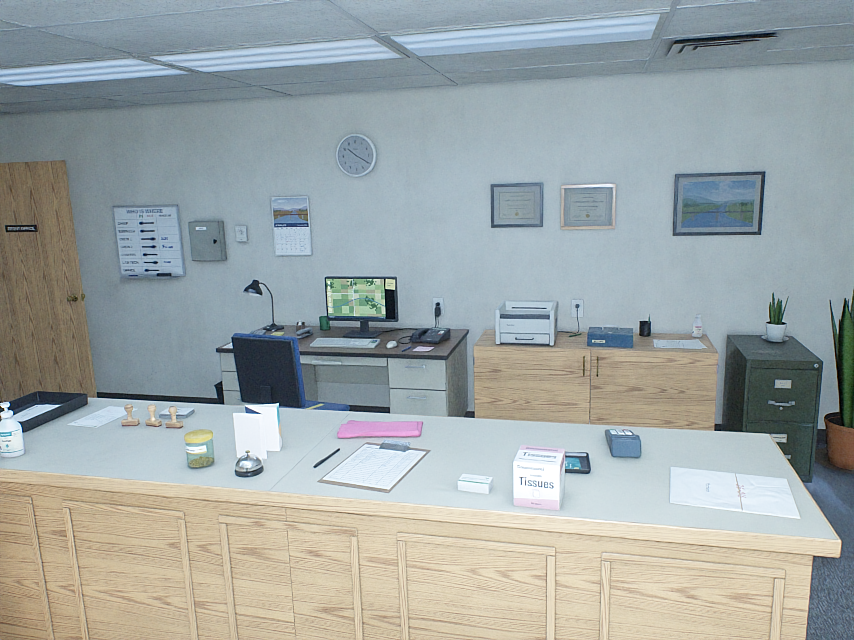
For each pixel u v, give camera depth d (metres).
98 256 5.580
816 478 4.034
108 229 5.505
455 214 4.812
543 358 4.334
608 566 1.814
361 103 4.807
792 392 3.897
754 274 4.430
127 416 2.588
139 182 5.351
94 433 2.418
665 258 4.540
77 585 2.274
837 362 4.186
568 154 4.549
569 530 1.723
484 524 1.776
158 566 2.186
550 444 2.191
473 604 1.944
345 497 1.867
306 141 4.960
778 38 3.306
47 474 2.090
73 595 2.299
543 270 4.747
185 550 2.137
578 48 3.440
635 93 4.375
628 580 1.818
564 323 4.789
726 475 1.918
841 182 4.204
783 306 4.428
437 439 2.263
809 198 4.264
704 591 1.774
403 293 5.024
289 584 2.080
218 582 2.143
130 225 5.435
